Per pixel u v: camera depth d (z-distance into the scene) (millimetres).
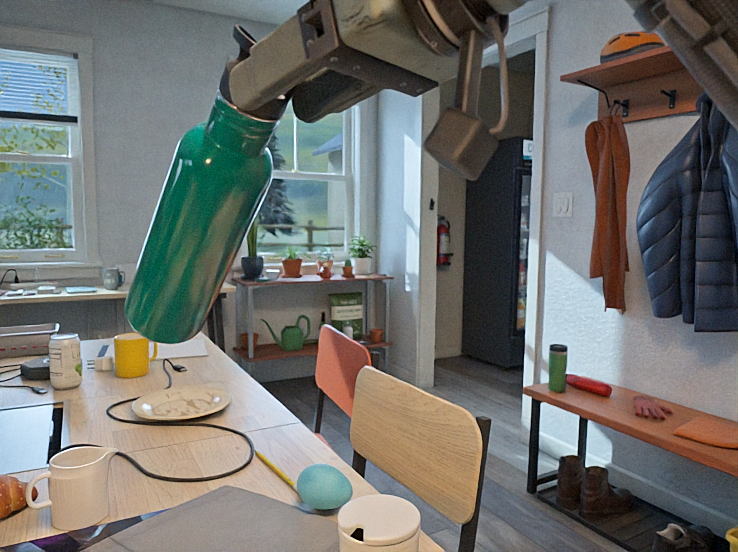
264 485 799
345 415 3162
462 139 246
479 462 906
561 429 2588
